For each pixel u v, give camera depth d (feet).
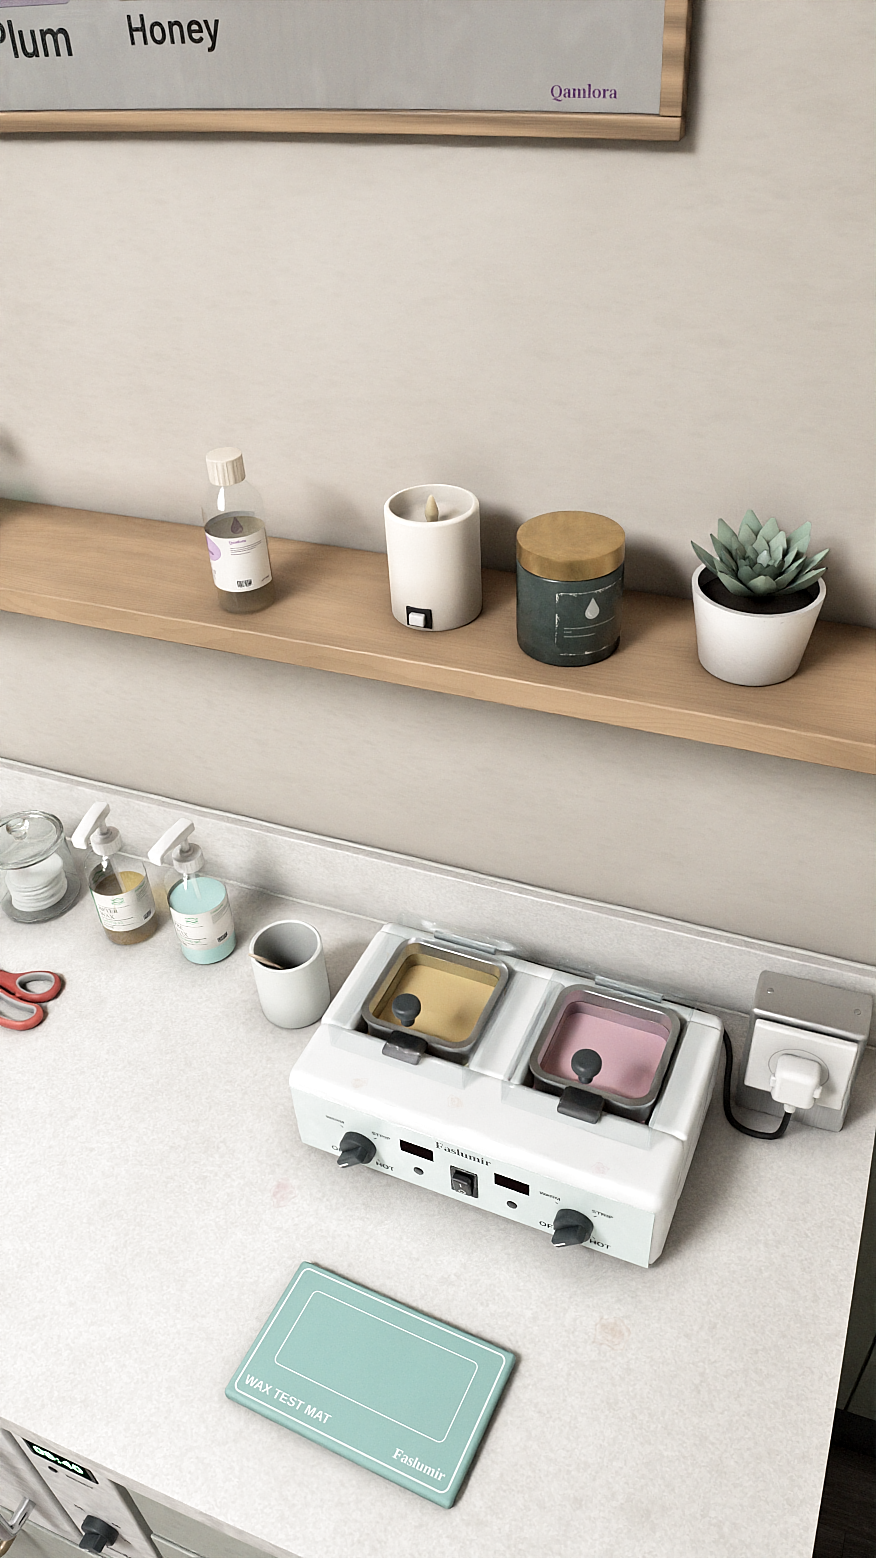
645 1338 2.922
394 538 2.786
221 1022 3.804
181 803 4.223
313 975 3.657
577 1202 2.976
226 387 3.119
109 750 4.224
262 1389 2.827
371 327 2.858
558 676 2.719
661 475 2.806
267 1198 3.290
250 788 4.055
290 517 3.297
